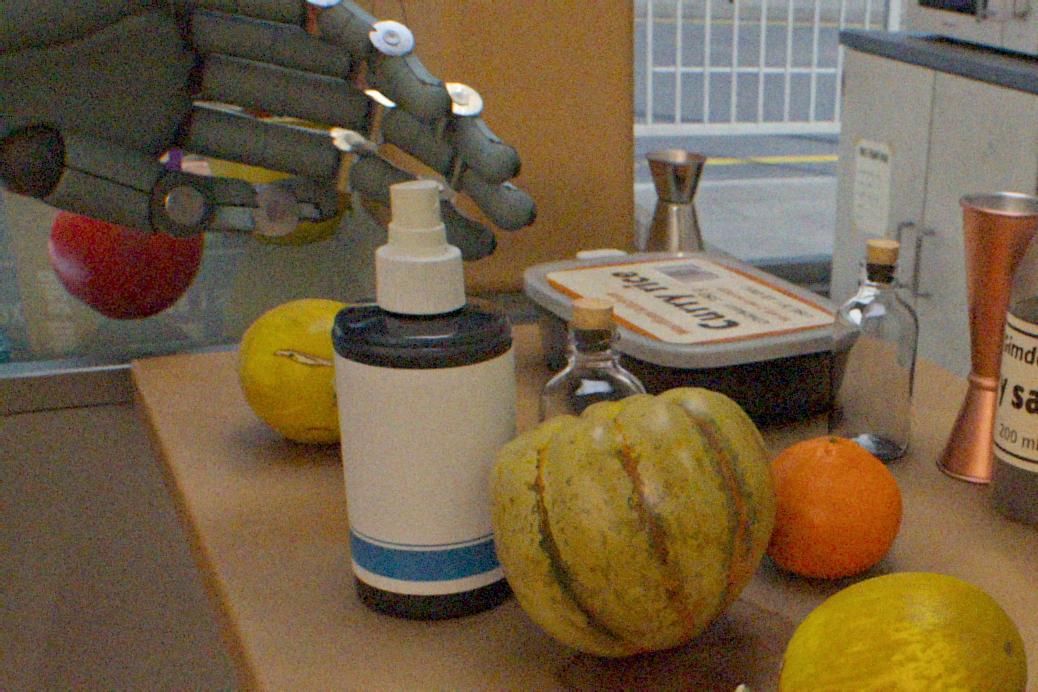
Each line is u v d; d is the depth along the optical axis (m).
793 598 0.526
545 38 0.828
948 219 2.737
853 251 3.060
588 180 0.875
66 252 0.731
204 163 1.118
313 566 0.520
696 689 0.459
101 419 0.736
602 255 0.787
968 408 0.644
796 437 0.681
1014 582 0.553
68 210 0.458
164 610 0.792
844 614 0.387
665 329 0.668
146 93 0.459
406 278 0.454
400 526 0.472
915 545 0.577
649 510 0.428
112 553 0.765
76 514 0.748
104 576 0.767
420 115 0.457
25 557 0.742
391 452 0.462
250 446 0.619
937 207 2.763
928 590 0.386
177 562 0.786
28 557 0.743
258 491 0.576
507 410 0.481
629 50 0.857
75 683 0.781
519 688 0.453
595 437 0.428
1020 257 0.604
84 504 0.748
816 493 0.519
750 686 0.464
